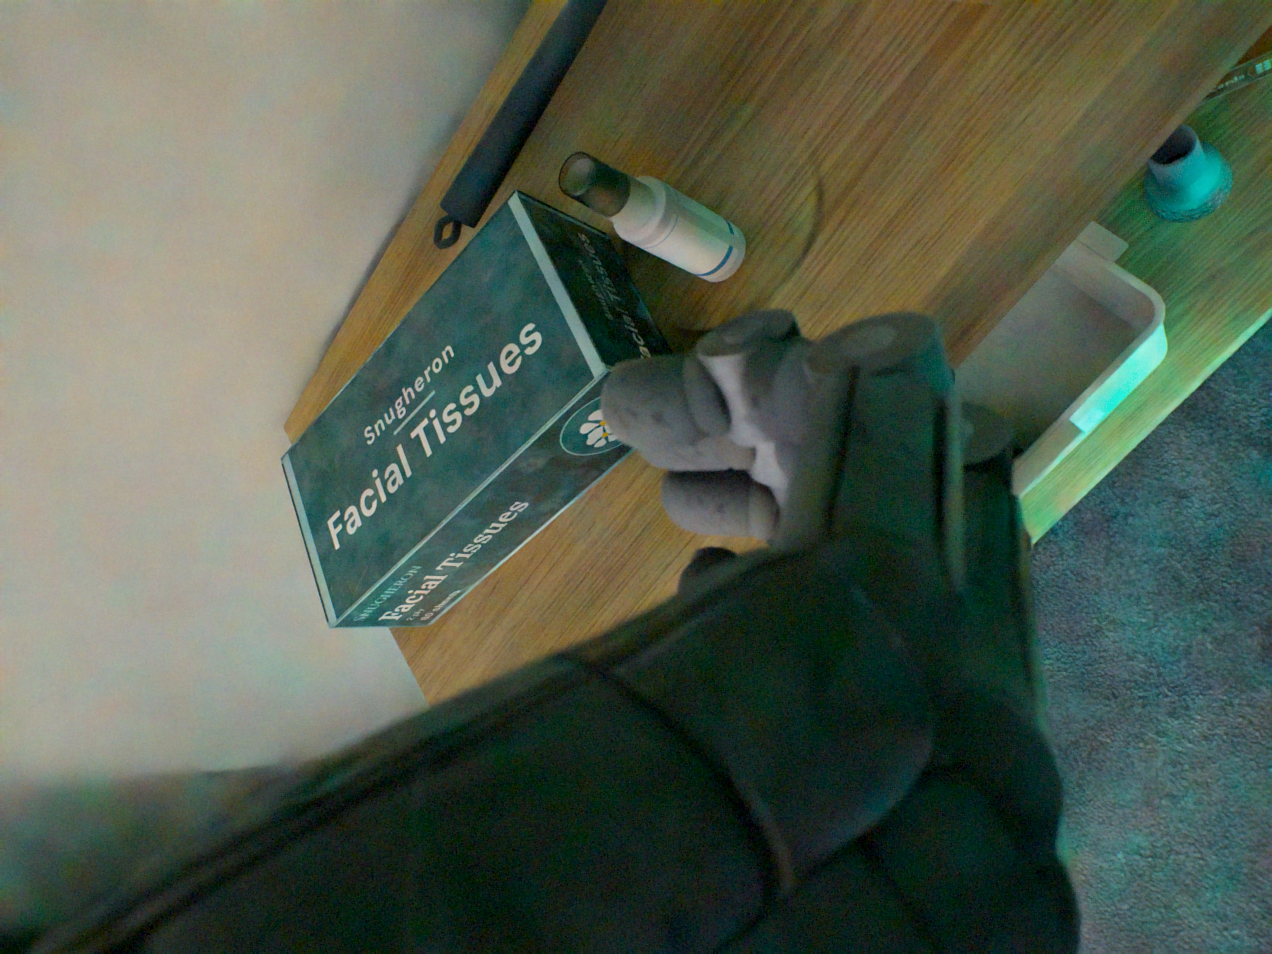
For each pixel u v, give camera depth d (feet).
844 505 0.282
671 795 0.211
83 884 3.375
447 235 1.994
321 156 1.961
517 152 1.767
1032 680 0.335
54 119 1.648
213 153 1.836
